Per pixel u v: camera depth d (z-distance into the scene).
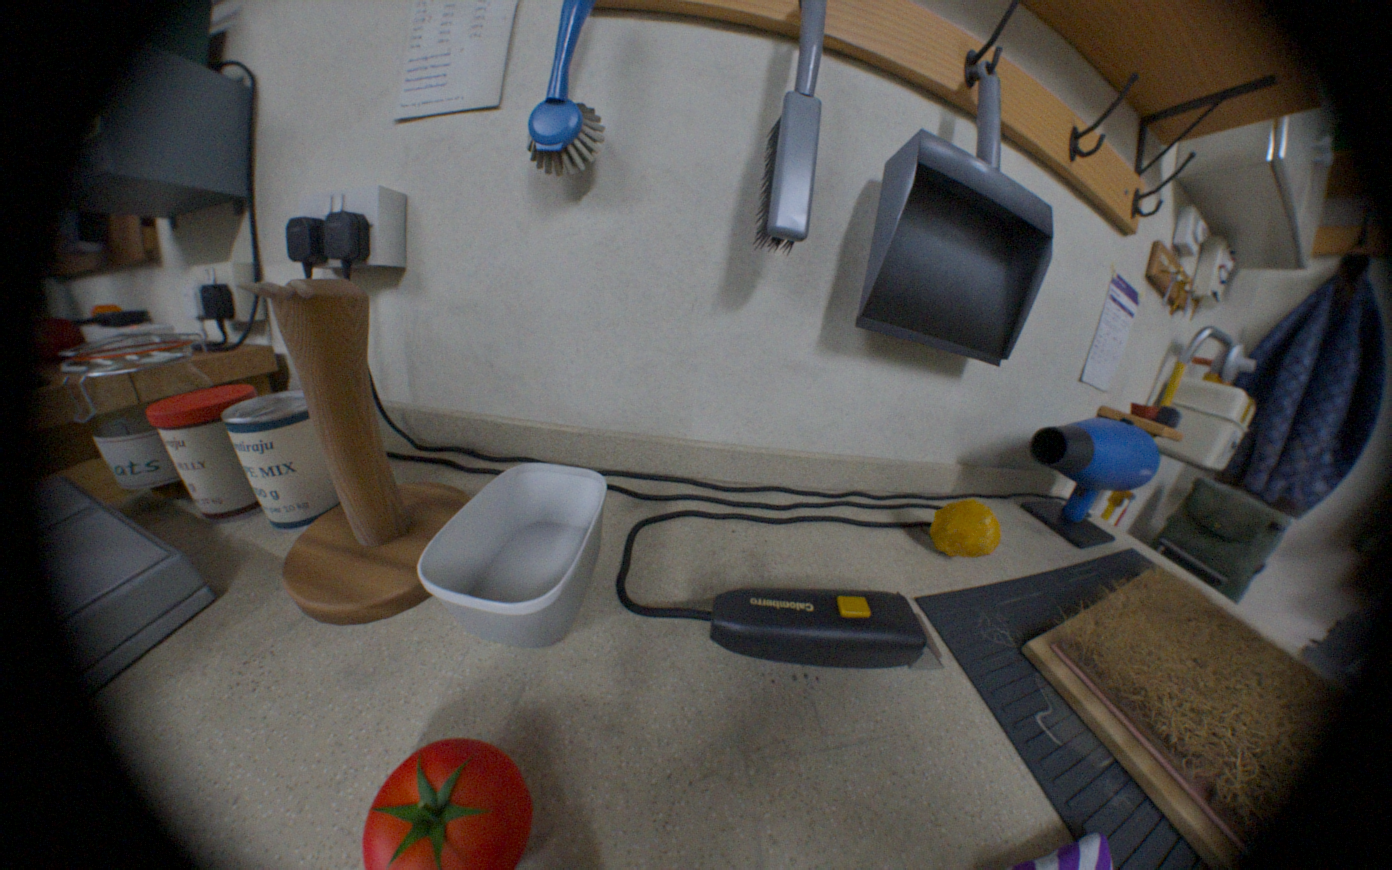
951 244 0.268
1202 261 0.294
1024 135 0.227
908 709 0.130
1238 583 0.283
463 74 0.187
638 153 0.246
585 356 0.315
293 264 0.223
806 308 0.315
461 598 0.110
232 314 0.192
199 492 0.098
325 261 0.204
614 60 0.206
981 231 0.268
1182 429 0.362
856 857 0.066
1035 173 0.260
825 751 0.111
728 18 0.191
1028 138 0.228
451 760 0.060
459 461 0.298
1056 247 0.297
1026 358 0.357
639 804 0.083
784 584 0.225
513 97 0.208
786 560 0.252
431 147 0.213
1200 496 0.413
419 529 0.176
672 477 0.347
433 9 0.149
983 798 0.079
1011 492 0.432
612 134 0.236
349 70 0.156
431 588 0.109
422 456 0.278
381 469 0.150
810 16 0.156
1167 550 0.460
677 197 0.266
